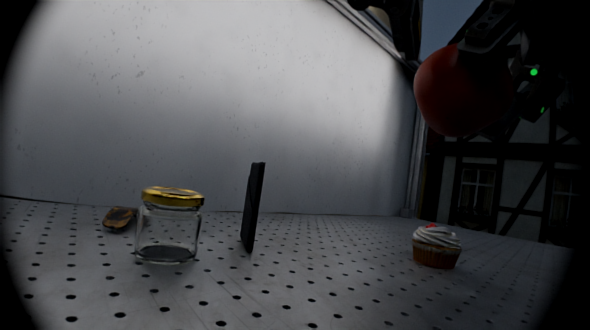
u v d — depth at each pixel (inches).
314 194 27.34
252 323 5.95
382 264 12.47
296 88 24.97
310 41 25.77
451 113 6.25
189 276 7.94
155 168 17.33
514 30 5.15
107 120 15.04
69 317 4.62
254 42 21.59
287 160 25.00
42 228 9.07
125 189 16.07
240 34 20.41
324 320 6.57
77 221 11.07
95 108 14.62
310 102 26.36
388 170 37.19
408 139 40.55
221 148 20.03
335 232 19.04
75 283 5.96
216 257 10.07
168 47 17.19
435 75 6.21
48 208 11.99
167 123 17.66
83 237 9.29
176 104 17.98
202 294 6.95
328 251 13.51
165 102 17.43
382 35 30.83
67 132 13.87
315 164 27.14
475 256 16.76
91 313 4.97
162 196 8.30
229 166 20.83
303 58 25.30
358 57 30.88
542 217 217.17
